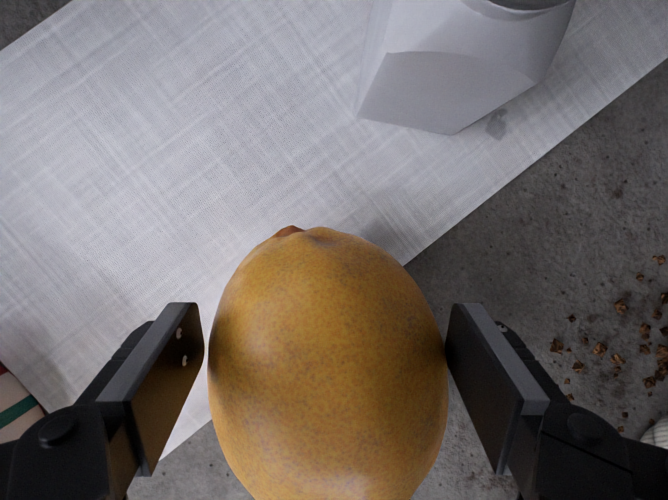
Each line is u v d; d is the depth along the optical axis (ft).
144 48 0.470
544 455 0.193
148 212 0.479
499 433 0.252
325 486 0.281
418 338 0.311
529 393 0.235
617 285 0.553
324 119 0.493
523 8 0.247
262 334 0.289
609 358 0.557
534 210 0.537
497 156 0.515
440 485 0.542
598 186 0.544
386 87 0.378
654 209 0.553
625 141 0.545
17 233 0.467
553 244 0.542
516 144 0.517
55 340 0.476
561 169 0.538
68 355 0.478
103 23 0.465
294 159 0.492
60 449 0.193
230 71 0.480
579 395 0.555
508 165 0.517
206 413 0.496
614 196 0.547
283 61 0.485
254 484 0.303
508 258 0.537
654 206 0.553
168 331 0.289
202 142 0.481
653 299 0.559
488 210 0.531
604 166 0.543
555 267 0.544
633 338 0.559
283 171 0.491
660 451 0.214
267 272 0.316
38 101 0.462
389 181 0.504
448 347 0.356
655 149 0.549
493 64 0.301
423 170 0.507
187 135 0.479
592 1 0.517
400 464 0.291
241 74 0.481
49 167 0.466
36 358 0.475
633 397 0.562
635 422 0.564
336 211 0.499
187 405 0.493
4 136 0.461
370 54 0.391
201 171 0.482
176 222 0.482
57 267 0.472
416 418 0.297
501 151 0.515
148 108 0.473
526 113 0.516
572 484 0.179
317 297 0.293
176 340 0.294
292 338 0.282
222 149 0.483
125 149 0.473
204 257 0.487
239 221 0.489
